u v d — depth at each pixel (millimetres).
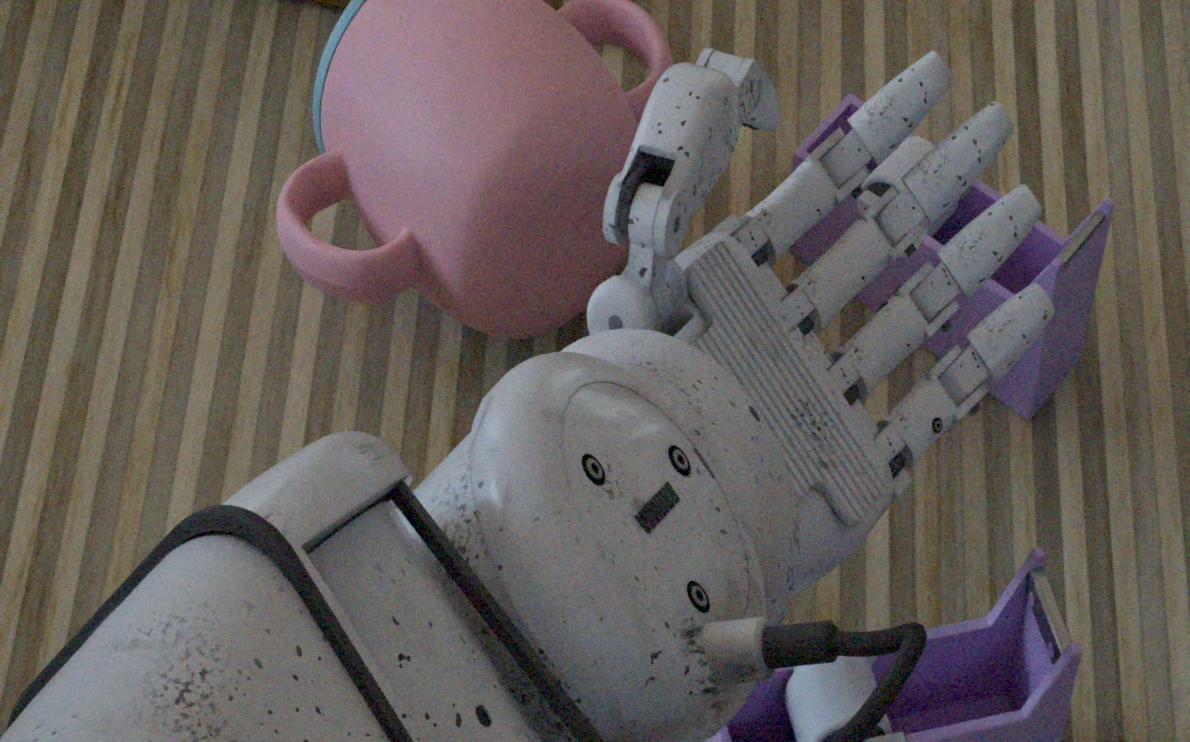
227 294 920
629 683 593
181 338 908
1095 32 1010
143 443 883
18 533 861
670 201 723
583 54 877
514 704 578
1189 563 876
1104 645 856
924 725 825
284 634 528
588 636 589
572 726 579
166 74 975
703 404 660
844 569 868
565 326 919
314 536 545
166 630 522
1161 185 968
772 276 792
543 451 600
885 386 911
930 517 881
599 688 593
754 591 629
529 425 604
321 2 993
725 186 958
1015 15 1013
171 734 503
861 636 592
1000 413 907
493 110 855
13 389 893
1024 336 811
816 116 979
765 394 742
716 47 996
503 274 864
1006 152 973
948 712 828
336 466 561
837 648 594
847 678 789
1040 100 989
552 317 885
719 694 607
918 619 859
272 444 885
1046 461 896
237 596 529
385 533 571
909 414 802
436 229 862
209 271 925
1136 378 918
